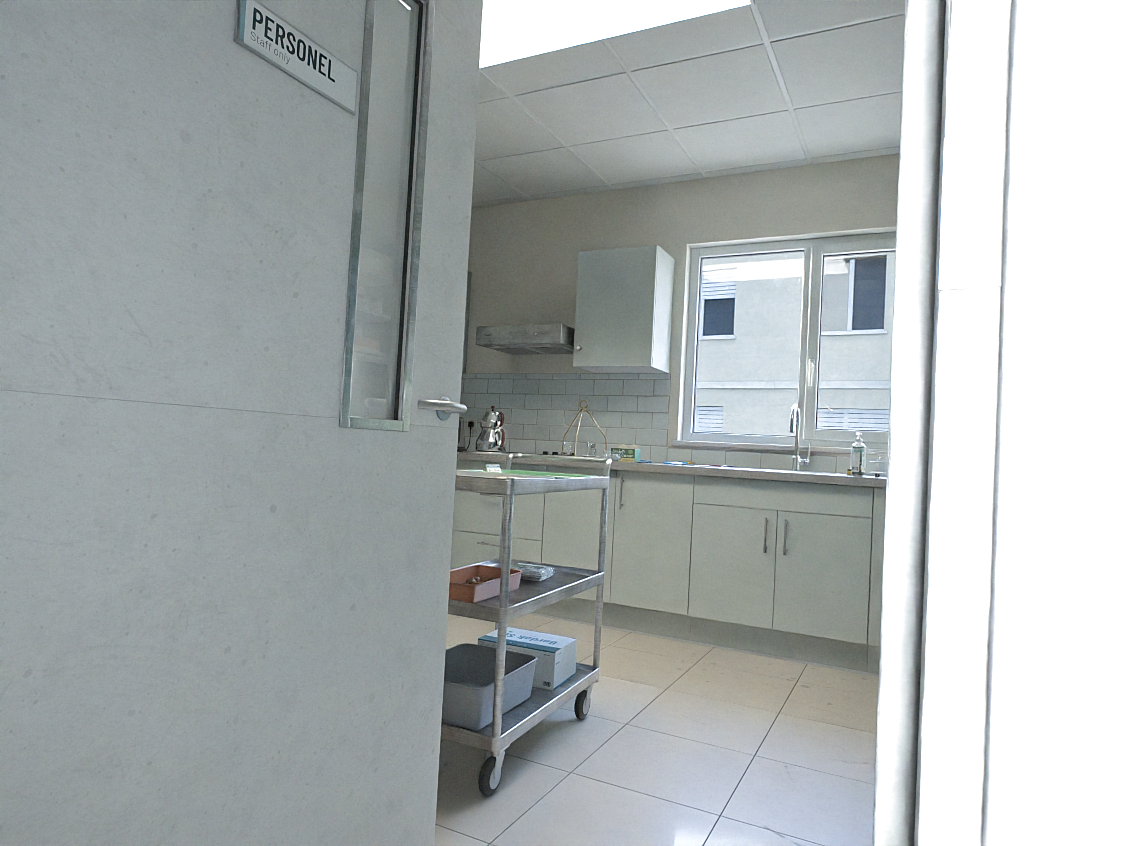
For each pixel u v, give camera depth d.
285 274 1.139
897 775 0.225
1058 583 0.138
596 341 4.187
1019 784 0.140
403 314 1.423
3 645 0.803
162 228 0.954
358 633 1.317
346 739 1.298
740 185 4.178
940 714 0.158
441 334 1.512
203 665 1.031
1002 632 0.143
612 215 4.548
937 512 0.160
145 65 0.925
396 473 1.397
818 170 3.980
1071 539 0.138
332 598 1.255
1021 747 0.140
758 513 3.463
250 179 1.074
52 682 0.851
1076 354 0.139
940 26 0.231
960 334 0.160
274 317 1.123
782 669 3.274
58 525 0.851
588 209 4.630
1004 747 0.141
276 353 1.128
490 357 4.919
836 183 3.932
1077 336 0.139
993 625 0.146
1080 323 0.139
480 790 1.925
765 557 3.437
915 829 0.202
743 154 3.914
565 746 2.300
